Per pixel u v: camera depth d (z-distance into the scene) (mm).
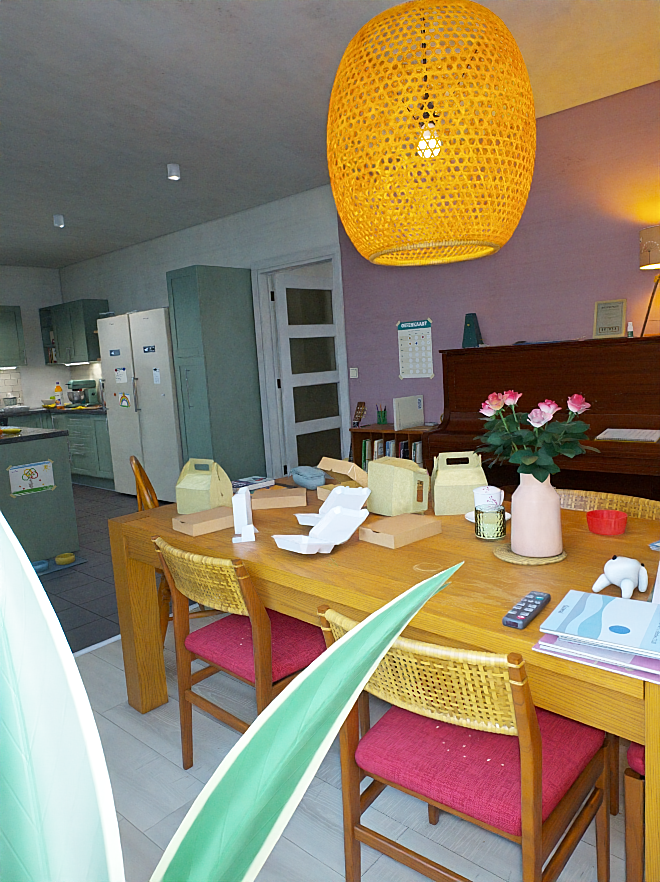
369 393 5044
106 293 7501
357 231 1599
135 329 5989
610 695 1103
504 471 3922
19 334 7542
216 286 5480
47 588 3910
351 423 5215
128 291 7177
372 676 1265
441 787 1259
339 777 1982
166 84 3081
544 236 3938
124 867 1678
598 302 3532
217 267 5480
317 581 1589
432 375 4624
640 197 3548
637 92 3486
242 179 4762
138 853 1723
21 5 2349
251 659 1831
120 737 2273
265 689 1743
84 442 7137
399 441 4548
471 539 1849
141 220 5869
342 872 1616
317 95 3324
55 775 325
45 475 4495
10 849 311
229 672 1940
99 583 3941
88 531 5247
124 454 6448
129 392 6218
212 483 2323
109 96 3175
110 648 3008
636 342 3298
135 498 6467
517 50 1482
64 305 7548
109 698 2549
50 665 336
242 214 5741
